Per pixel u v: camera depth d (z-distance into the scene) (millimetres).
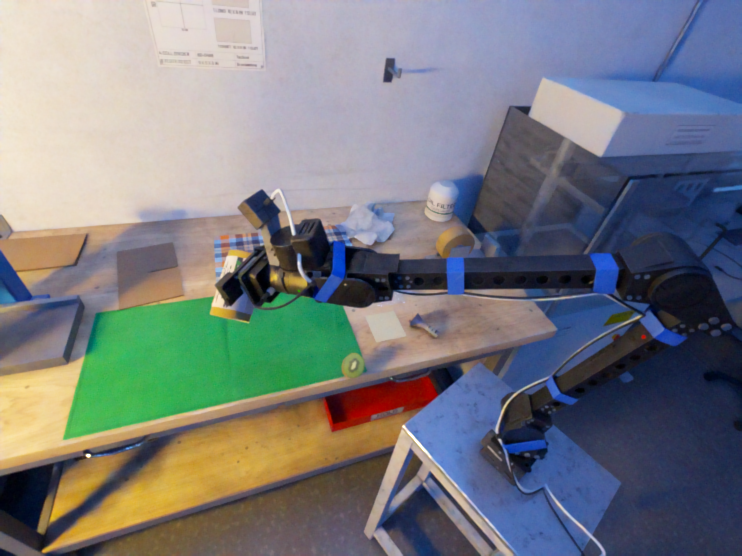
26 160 1013
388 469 989
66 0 837
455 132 1399
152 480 1236
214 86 1043
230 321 957
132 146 1075
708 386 2137
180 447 1324
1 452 672
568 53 1335
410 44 1139
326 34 1048
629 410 1951
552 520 724
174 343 887
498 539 708
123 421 737
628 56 1427
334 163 1320
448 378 1969
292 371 867
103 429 721
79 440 703
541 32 1250
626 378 2060
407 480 1561
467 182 1581
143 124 1047
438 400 893
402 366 919
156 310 956
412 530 1426
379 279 509
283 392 826
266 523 1388
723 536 1541
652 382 2111
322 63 1094
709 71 1615
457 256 1169
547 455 822
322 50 1072
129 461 1271
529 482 773
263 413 1454
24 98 926
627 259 452
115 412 749
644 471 1711
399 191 1495
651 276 434
